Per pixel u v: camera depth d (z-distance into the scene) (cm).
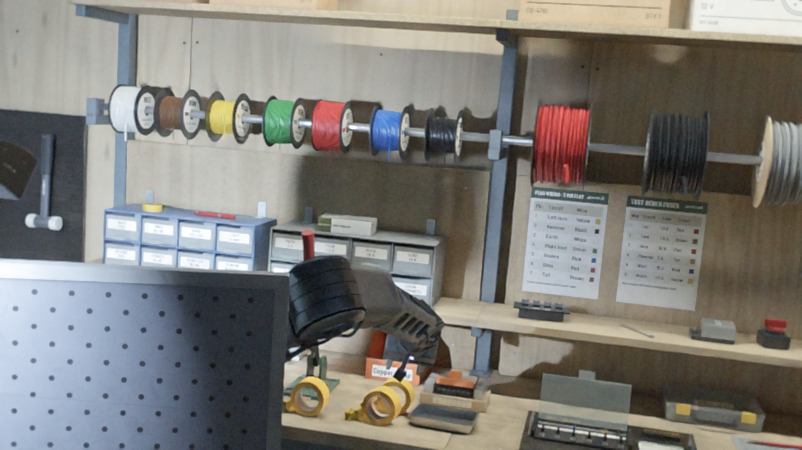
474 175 251.3
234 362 130.6
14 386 126.6
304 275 135.5
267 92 268.6
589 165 250.3
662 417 230.8
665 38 216.2
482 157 256.7
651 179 219.6
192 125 253.3
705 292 241.3
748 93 238.8
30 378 126.7
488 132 255.4
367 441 202.1
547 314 237.4
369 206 259.2
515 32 231.1
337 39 261.8
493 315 238.9
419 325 173.5
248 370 131.1
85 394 128.2
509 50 244.8
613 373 249.5
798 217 233.8
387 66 259.5
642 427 218.7
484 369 257.5
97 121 257.7
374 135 235.9
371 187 258.4
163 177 272.5
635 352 247.4
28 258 291.5
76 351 127.1
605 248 245.8
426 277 239.6
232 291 129.0
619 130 247.3
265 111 241.5
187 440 131.3
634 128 246.4
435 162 259.9
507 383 249.5
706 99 241.3
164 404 130.0
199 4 236.1
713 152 242.6
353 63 261.7
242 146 272.5
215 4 235.4
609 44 245.1
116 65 278.4
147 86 254.1
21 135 286.5
